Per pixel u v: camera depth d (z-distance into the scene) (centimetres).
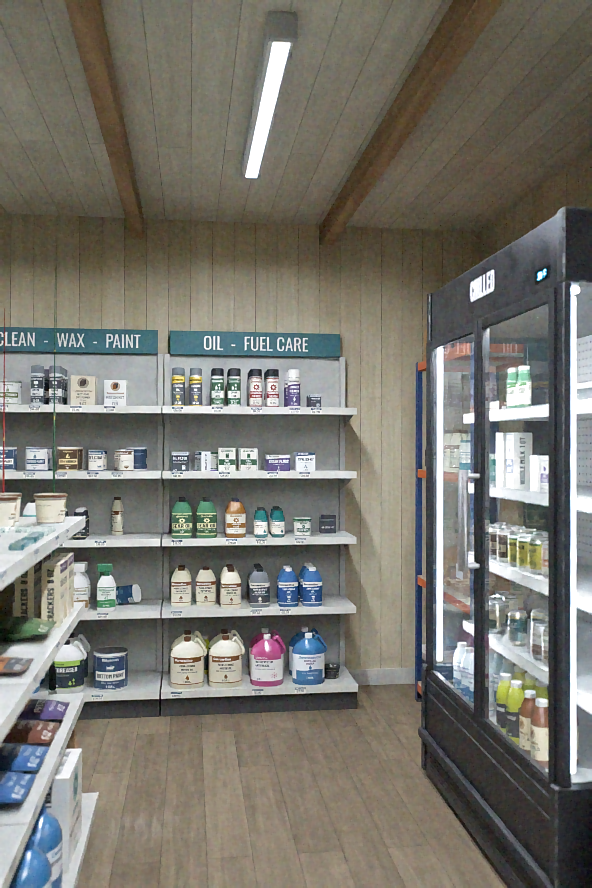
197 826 289.3
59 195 407.6
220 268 453.7
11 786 196.8
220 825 290.1
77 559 439.3
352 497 462.5
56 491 438.2
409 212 435.3
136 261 447.8
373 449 464.3
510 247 251.2
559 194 370.7
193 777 332.2
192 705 409.1
